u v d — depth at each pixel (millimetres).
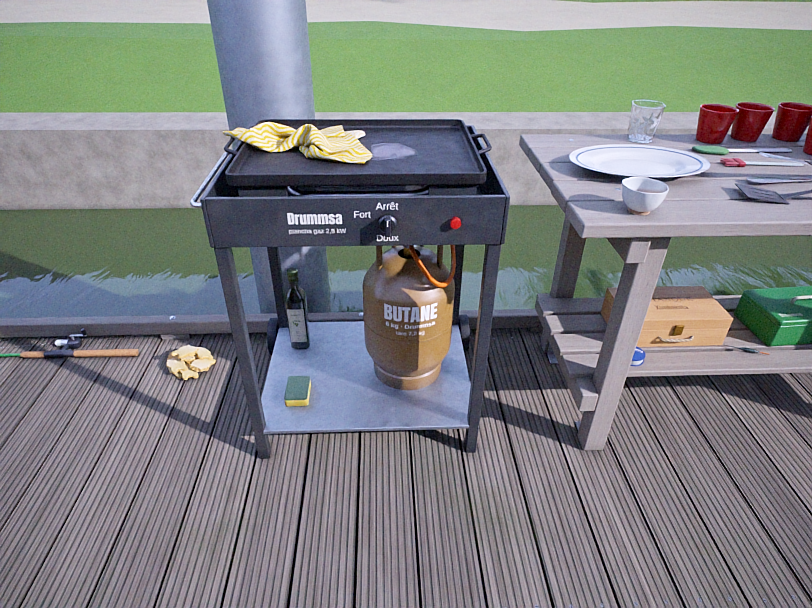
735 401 1711
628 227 1086
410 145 1316
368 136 1372
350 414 1493
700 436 1588
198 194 1191
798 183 1271
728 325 1521
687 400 1712
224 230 1100
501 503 1392
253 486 1426
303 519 1348
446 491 1420
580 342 1566
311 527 1330
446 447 1543
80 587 1201
